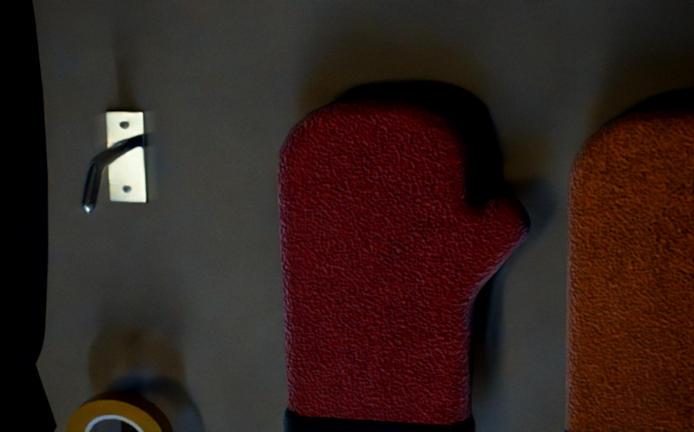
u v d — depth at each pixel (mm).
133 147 846
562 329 820
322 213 791
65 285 884
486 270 781
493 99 794
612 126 747
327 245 796
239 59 821
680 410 775
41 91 107
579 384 785
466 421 809
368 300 799
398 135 770
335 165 782
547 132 792
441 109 802
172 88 834
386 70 803
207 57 825
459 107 800
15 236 106
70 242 875
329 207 789
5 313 105
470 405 811
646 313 765
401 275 790
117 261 872
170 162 847
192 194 849
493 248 774
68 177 864
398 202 780
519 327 826
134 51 834
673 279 757
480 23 785
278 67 817
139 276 871
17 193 106
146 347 883
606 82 778
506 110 794
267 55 816
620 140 744
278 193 799
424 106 770
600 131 752
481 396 842
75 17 836
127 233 865
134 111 841
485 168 805
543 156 796
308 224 795
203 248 857
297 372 820
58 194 869
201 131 837
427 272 787
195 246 858
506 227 770
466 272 782
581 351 779
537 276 815
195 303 868
